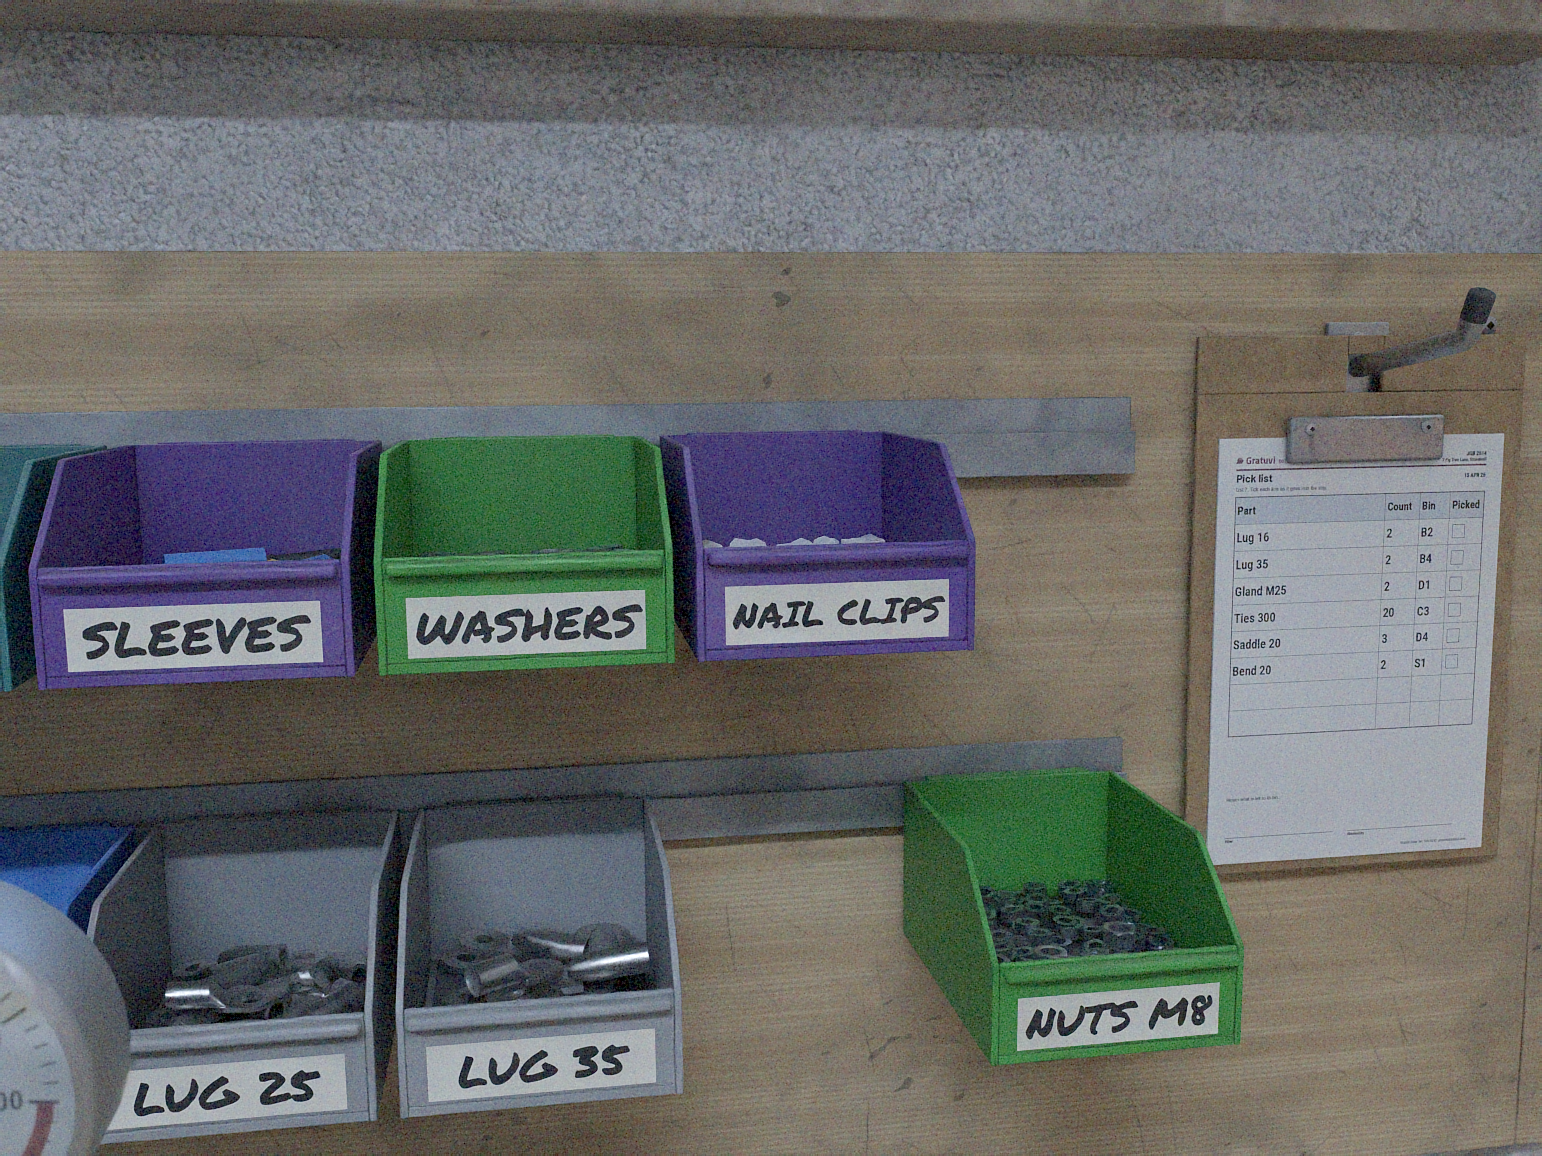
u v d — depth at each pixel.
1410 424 0.698
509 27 0.612
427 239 0.648
